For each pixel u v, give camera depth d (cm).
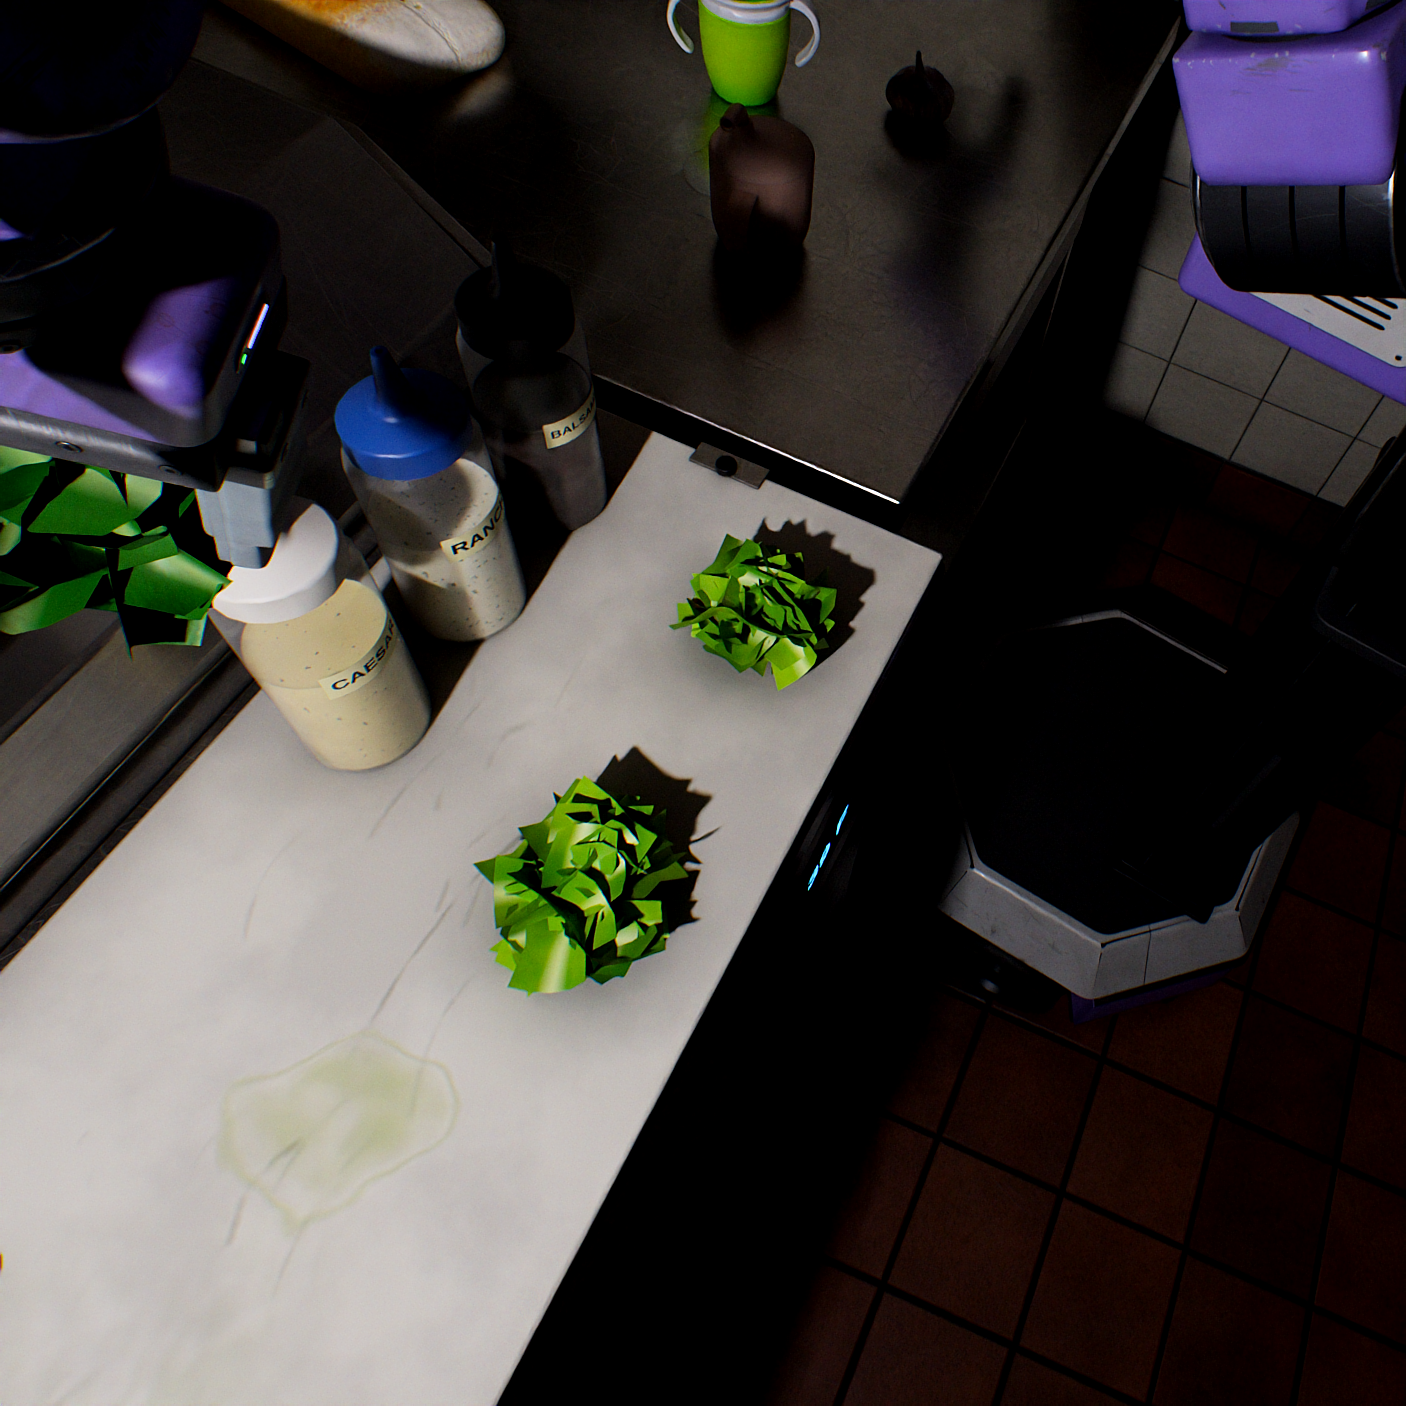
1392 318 61.5
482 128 91.8
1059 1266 133.3
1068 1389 126.8
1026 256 95.6
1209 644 186.6
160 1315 46.9
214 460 24.6
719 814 62.9
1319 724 98.6
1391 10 41.0
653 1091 54.8
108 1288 47.1
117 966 53.5
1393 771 179.7
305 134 62.0
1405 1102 151.3
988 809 136.7
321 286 61.4
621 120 95.5
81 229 19.9
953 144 102.2
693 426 80.5
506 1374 47.9
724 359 83.1
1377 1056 154.0
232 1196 49.5
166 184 21.2
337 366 61.5
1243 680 111.2
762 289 87.7
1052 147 104.7
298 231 60.9
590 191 90.1
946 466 105.6
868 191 96.4
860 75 105.3
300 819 58.7
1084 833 137.3
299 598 48.2
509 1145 52.5
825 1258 129.7
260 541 30.5
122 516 30.2
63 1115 50.0
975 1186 136.2
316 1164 50.7
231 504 28.5
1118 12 119.9
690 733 65.2
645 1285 91.8
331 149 62.8
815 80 103.6
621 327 82.9
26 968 52.8
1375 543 84.9
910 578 74.0
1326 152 42.8
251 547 31.2
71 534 31.1
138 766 58.0
